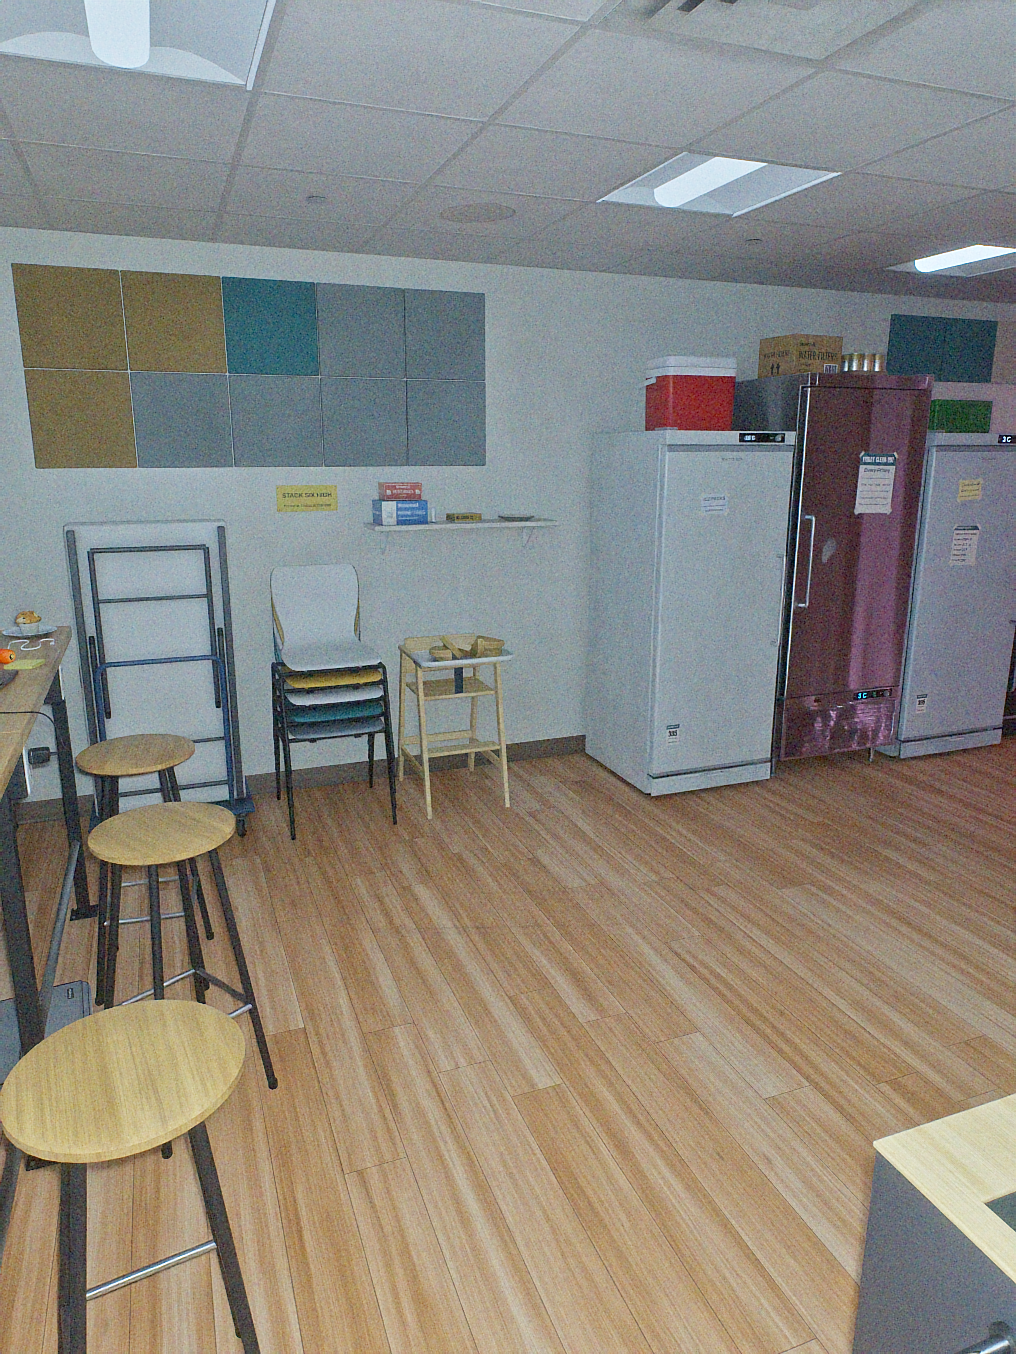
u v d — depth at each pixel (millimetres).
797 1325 1711
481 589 4559
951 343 5237
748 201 3231
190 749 2723
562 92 2209
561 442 4537
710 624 4153
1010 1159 928
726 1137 2180
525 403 4424
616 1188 2029
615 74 2104
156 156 2681
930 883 3462
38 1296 1771
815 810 4168
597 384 4537
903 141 2559
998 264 4332
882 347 5100
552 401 4472
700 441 3922
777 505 4139
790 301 4824
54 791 4042
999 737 5006
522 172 2841
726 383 4175
